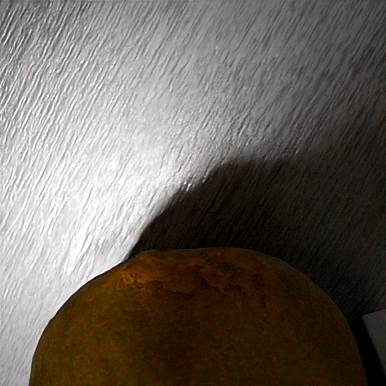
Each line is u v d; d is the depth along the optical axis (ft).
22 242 0.340
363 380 0.233
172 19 0.303
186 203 0.323
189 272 0.224
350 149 0.305
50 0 0.308
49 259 0.340
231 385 0.198
